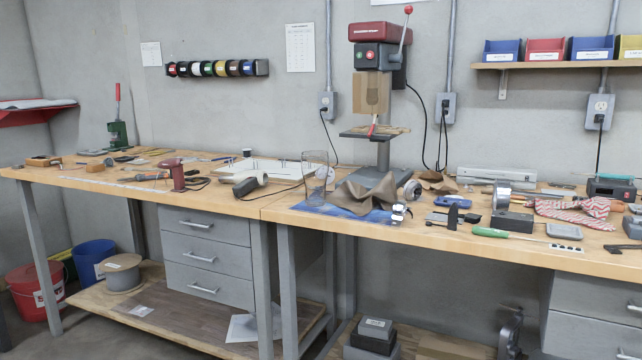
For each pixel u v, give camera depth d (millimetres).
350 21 1674
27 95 2608
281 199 1355
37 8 2492
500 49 1452
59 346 2058
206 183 1564
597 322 964
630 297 920
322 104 1772
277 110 1934
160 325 1905
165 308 2041
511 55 1321
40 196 2745
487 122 1545
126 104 2366
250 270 1408
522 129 1499
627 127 1360
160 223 1550
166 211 1518
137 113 2345
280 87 1895
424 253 1792
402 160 1728
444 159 1650
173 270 1586
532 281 1621
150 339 2099
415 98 1639
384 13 1608
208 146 2176
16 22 2509
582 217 1119
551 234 1010
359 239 1917
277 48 1851
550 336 1020
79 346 2055
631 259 897
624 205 1172
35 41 2579
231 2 1895
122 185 1553
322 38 1746
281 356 1688
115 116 2433
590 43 1335
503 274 1664
